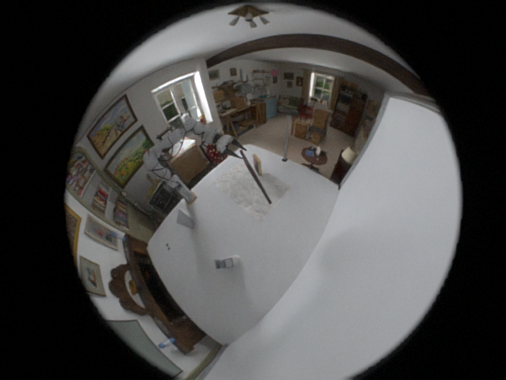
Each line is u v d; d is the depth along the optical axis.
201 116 1.911
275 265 0.739
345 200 0.688
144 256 0.755
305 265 0.705
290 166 1.211
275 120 3.700
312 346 0.095
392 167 0.222
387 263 0.119
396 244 0.119
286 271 0.711
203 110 1.926
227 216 0.952
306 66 2.126
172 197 1.716
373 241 0.213
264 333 0.311
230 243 0.835
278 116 3.949
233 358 0.166
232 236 0.863
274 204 0.987
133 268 0.445
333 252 0.441
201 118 1.842
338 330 0.095
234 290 0.649
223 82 1.882
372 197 0.328
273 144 2.795
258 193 1.052
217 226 0.909
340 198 0.852
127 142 0.777
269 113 3.530
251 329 0.456
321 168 2.297
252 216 0.942
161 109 1.144
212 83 1.748
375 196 0.306
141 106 0.650
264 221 0.915
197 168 1.749
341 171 1.712
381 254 0.154
